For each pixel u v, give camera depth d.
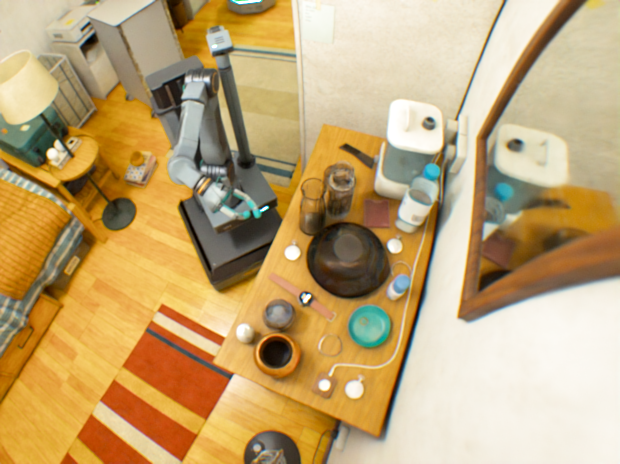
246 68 2.908
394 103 0.911
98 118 2.987
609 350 0.261
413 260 0.878
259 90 2.705
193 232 1.805
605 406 0.257
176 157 1.047
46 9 2.717
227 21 3.462
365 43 1.026
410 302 0.811
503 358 0.365
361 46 1.043
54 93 1.471
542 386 0.305
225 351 0.867
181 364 1.618
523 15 0.589
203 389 1.512
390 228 0.958
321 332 0.835
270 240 1.674
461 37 0.823
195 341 1.681
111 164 2.385
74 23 2.590
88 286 2.023
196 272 1.931
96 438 1.434
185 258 2.001
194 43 3.342
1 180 1.944
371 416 0.670
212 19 3.556
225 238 1.740
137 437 1.409
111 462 1.352
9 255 1.572
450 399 0.451
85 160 1.800
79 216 1.931
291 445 1.246
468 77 0.897
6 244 1.617
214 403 1.457
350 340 0.800
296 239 1.021
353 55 1.087
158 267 2.004
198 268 1.943
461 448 0.395
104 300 1.943
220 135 1.296
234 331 0.897
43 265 1.695
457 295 0.579
